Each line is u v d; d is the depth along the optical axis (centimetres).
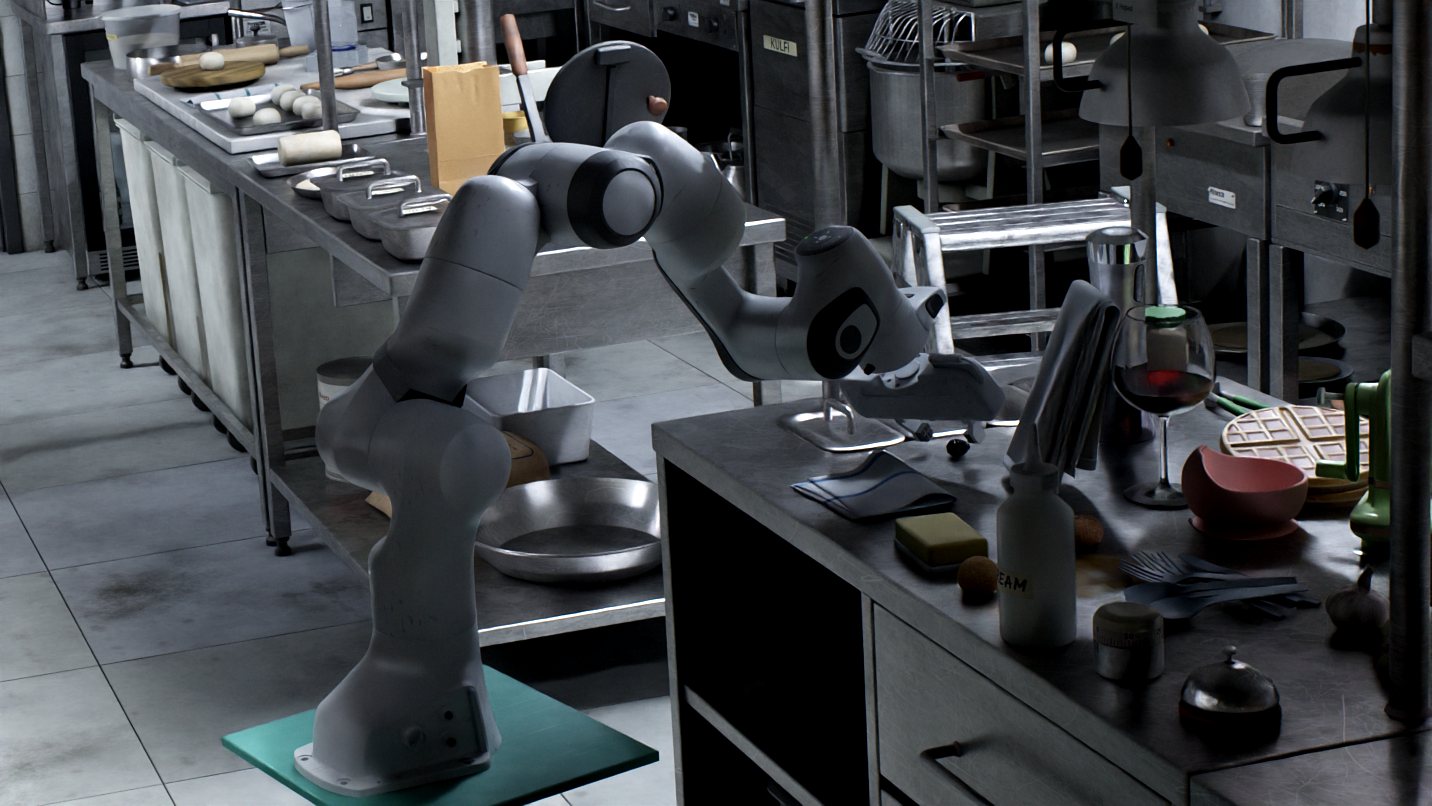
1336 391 505.4
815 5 329.2
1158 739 233.3
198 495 609.8
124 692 495.8
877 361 306.0
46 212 883.3
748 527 343.6
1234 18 615.3
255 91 604.0
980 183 626.2
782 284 727.6
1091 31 595.6
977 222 473.4
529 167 282.1
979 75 605.1
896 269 486.6
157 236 681.0
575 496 504.4
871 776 290.2
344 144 545.1
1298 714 235.6
